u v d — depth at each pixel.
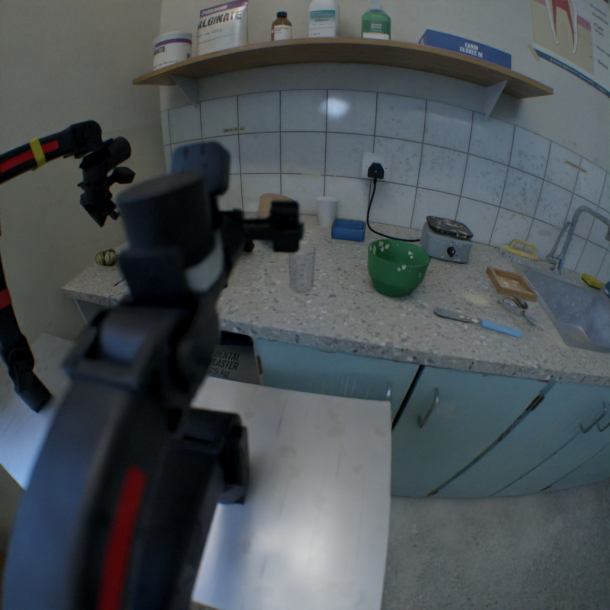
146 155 0.776
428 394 0.474
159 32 0.507
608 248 0.607
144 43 0.487
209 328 0.167
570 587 0.345
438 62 0.417
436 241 0.643
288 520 0.268
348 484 0.307
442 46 0.365
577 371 0.353
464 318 0.469
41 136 0.352
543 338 0.431
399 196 0.801
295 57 0.528
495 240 0.789
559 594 0.349
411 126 0.646
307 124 0.716
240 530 0.253
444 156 0.676
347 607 0.176
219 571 0.207
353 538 0.248
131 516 0.085
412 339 0.433
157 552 0.116
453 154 0.662
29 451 0.265
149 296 0.162
